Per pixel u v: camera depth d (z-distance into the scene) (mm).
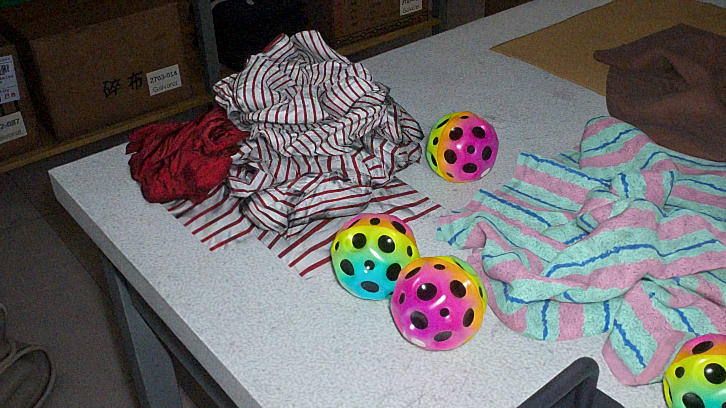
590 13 1113
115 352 1697
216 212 712
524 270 561
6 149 2034
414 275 538
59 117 2085
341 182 655
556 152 798
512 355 560
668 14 1109
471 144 710
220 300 619
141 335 878
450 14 3363
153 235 695
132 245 683
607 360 548
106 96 2143
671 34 1036
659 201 658
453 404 524
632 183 655
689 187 722
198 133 703
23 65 2095
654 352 544
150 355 899
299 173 678
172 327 635
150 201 713
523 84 934
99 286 1887
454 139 715
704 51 960
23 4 2177
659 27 1068
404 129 758
